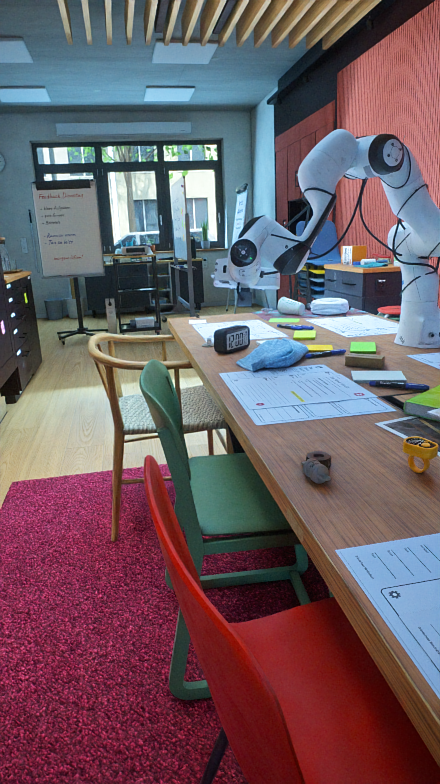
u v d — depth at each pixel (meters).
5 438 3.101
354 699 0.736
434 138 3.341
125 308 8.351
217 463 1.504
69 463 2.710
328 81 4.819
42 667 1.381
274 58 5.567
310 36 4.385
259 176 7.788
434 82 3.280
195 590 0.418
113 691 1.302
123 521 2.101
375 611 0.507
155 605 1.602
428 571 0.561
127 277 7.802
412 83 3.512
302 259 1.329
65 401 3.779
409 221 1.525
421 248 1.558
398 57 3.647
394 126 3.793
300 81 5.493
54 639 1.480
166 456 1.072
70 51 5.076
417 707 0.417
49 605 1.627
